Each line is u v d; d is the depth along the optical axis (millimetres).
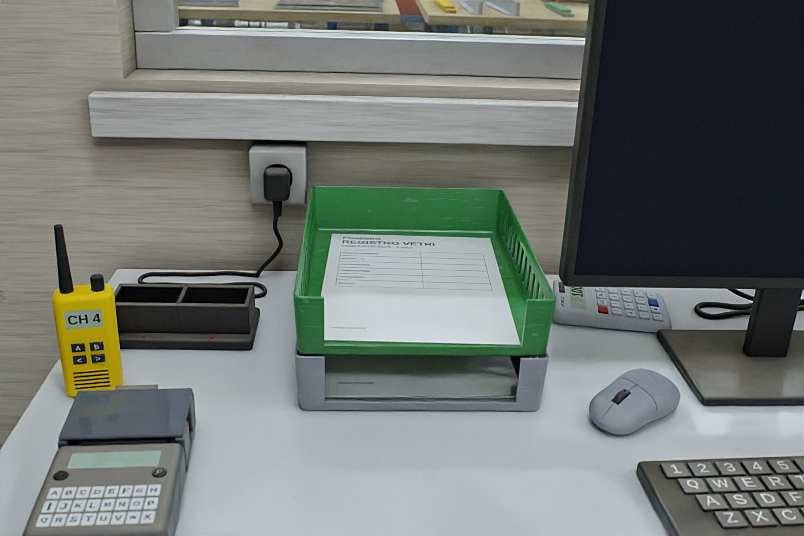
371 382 908
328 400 877
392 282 993
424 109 1088
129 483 684
